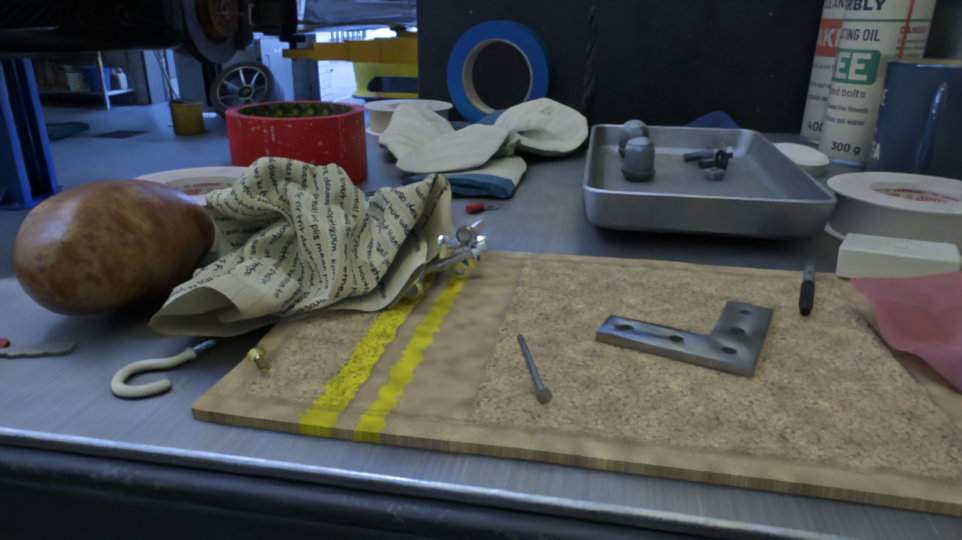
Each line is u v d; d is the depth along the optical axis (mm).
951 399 239
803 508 192
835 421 225
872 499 193
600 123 808
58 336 287
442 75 823
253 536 217
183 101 6508
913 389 245
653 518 189
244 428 225
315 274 308
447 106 755
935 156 490
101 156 5647
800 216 375
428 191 319
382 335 280
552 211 468
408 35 4250
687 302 313
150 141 6283
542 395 230
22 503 231
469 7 790
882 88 523
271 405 231
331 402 233
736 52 755
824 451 210
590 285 331
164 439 220
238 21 2482
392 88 8257
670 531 190
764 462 204
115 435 221
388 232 309
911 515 190
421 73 827
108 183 302
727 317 288
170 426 226
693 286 331
